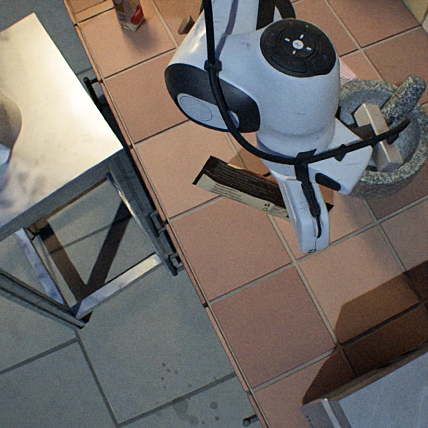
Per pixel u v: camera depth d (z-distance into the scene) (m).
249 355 0.890
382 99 0.906
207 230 0.959
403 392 0.595
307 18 1.088
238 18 0.576
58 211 1.924
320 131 0.586
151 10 1.111
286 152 0.609
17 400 1.724
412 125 0.890
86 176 1.013
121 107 1.041
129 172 1.096
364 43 1.064
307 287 0.924
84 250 1.876
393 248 0.936
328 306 0.909
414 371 0.601
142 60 1.072
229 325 0.907
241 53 0.532
